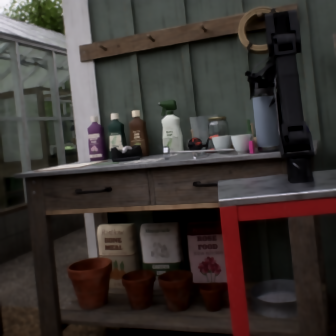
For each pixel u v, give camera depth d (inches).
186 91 86.87
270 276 82.47
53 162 183.71
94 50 92.69
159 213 90.56
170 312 71.61
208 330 64.60
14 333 88.22
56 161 180.42
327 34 78.19
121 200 67.18
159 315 70.88
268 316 65.94
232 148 71.20
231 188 42.08
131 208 66.65
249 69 82.52
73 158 198.41
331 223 79.09
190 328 65.56
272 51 44.58
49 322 72.41
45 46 179.59
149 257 83.00
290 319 64.48
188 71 86.59
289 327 62.01
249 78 56.80
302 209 35.56
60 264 135.63
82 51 93.69
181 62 87.76
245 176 60.49
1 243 144.42
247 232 84.40
